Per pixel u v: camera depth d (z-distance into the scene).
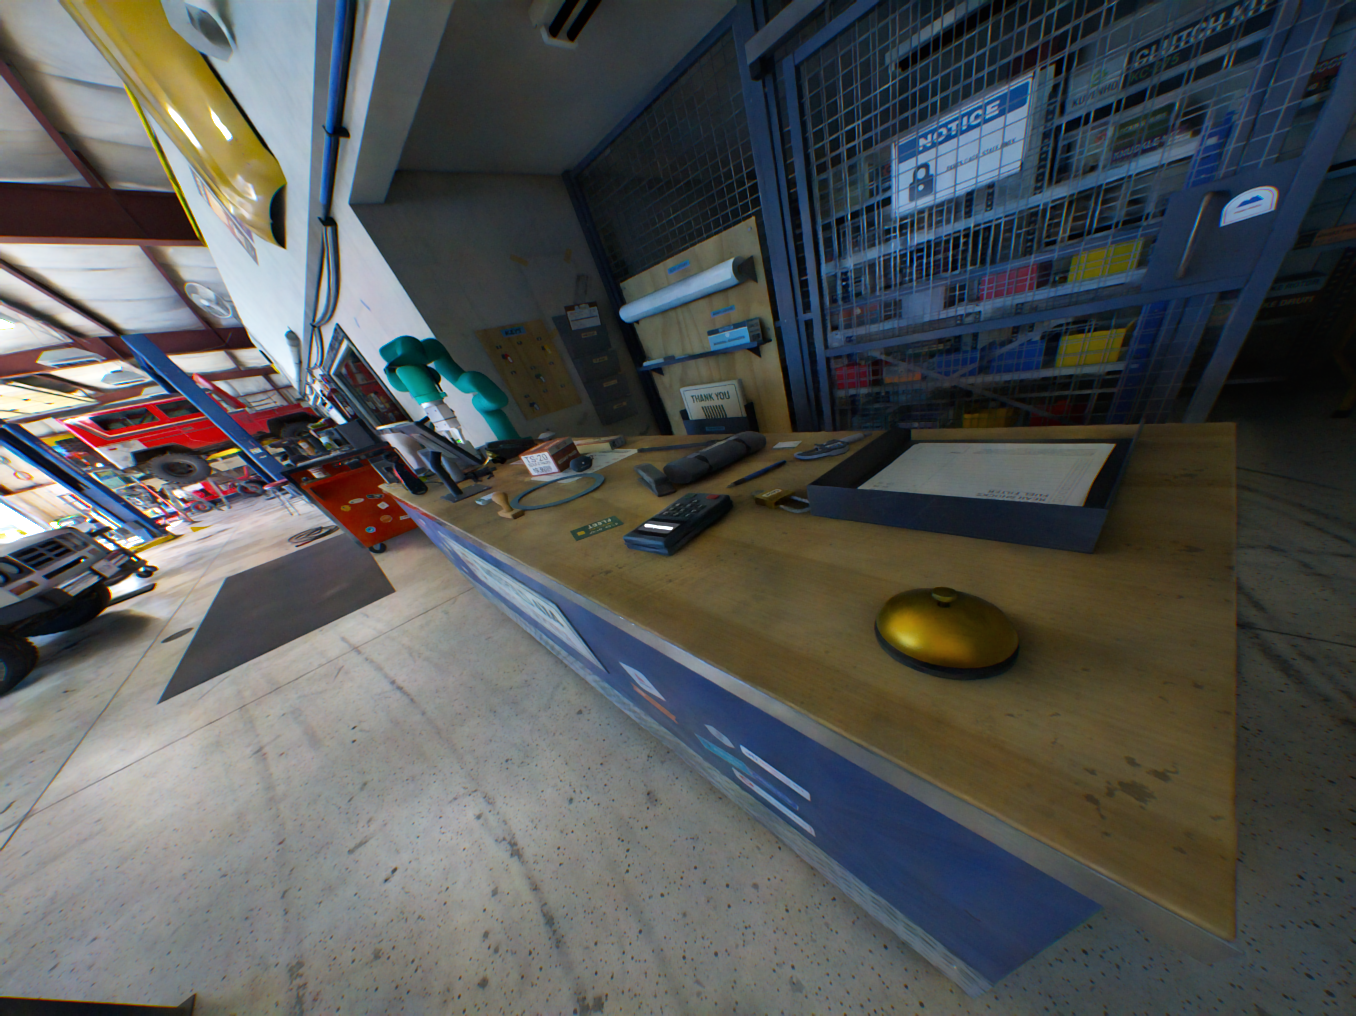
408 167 1.695
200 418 8.132
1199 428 0.492
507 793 1.130
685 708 0.579
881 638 0.302
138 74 1.698
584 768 1.142
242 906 1.022
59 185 4.135
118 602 4.124
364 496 3.213
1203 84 2.002
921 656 0.269
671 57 1.459
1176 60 1.800
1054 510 0.339
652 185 2.444
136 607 3.812
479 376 1.537
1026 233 2.532
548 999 0.735
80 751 1.836
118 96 3.413
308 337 3.915
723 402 2.277
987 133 1.111
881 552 0.418
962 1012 0.614
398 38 0.972
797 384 1.967
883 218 3.123
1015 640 0.261
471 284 1.967
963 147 1.155
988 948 0.380
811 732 0.283
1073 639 0.274
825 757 0.334
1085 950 0.639
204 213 3.450
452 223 1.857
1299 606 1.067
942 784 0.216
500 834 1.030
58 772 1.735
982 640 0.253
